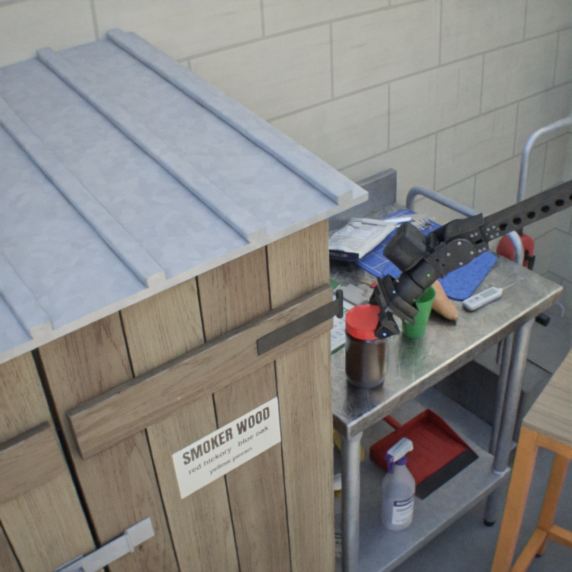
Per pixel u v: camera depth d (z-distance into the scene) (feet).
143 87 4.262
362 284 5.992
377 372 4.890
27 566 3.395
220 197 3.390
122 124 3.847
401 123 6.960
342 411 4.814
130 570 3.874
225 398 3.784
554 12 7.770
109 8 4.734
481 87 7.492
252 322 3.649
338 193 3.464
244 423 3.955
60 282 2.976
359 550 6.340
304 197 3.504
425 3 6.507
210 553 4.252
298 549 4.835
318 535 4.917
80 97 4.146
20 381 2.969
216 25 5.298
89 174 3.563
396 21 6.381
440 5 6.636
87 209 3.275
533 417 4.859
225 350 3.567
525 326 5.994
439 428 7.496
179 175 3.521
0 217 3.278
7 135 3.810
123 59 4.538
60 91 4.194
